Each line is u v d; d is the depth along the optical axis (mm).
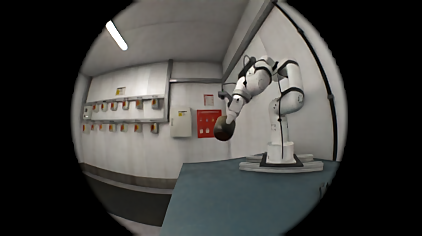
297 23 296
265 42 662
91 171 1173
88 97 1413
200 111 1843
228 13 891
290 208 112
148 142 1618
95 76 1511
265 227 91
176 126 1611
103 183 1048
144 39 1158
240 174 345
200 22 1049
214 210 164
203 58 1935
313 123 364
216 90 1971
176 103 1806
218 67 2065
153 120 1621
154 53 1564
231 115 333
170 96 1806
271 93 717
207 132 1782
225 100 1974
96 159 1286
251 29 718
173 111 1637
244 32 958
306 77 380
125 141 1528
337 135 202
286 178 236
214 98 1939
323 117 300
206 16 948
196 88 1910
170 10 774
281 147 309
